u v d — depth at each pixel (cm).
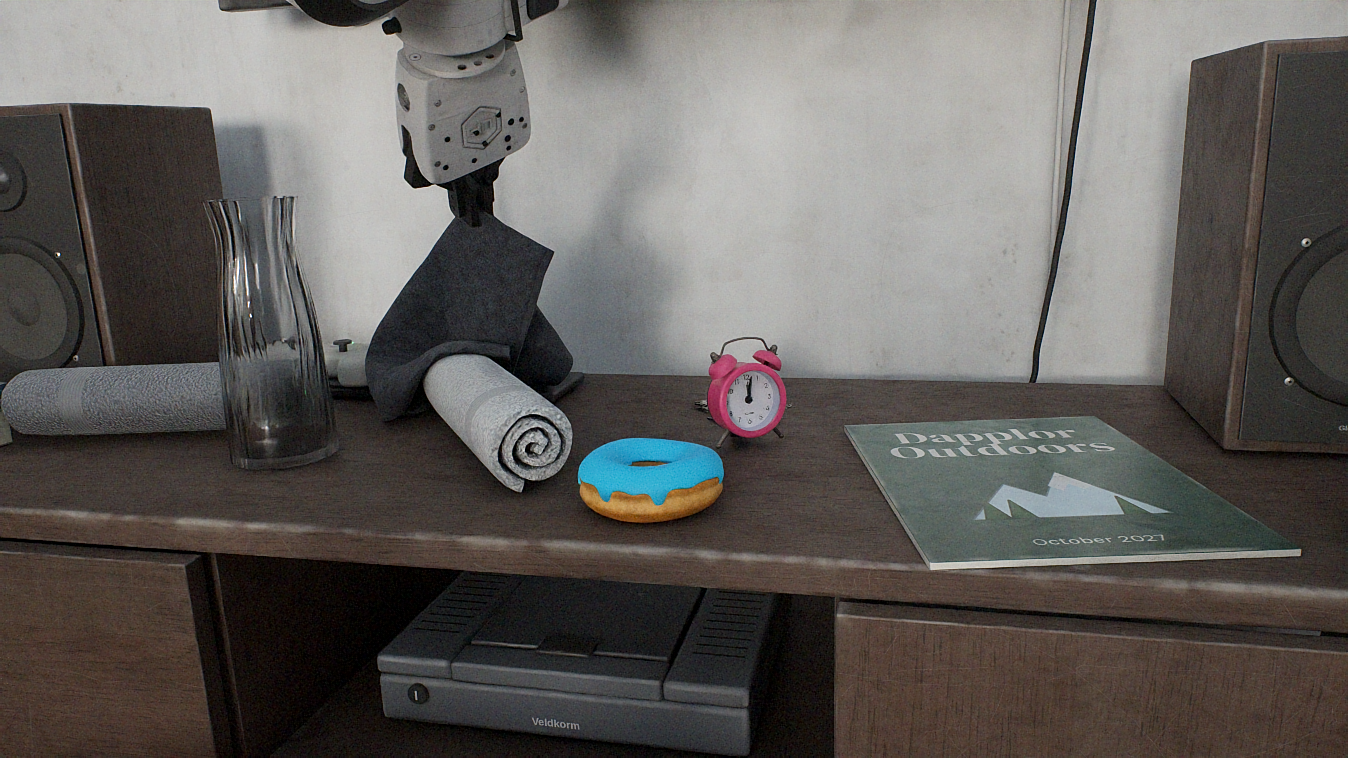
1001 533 57.8
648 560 58.8
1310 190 65.7
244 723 71.1
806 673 82.7
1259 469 68.4
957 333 102.1
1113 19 92.0
